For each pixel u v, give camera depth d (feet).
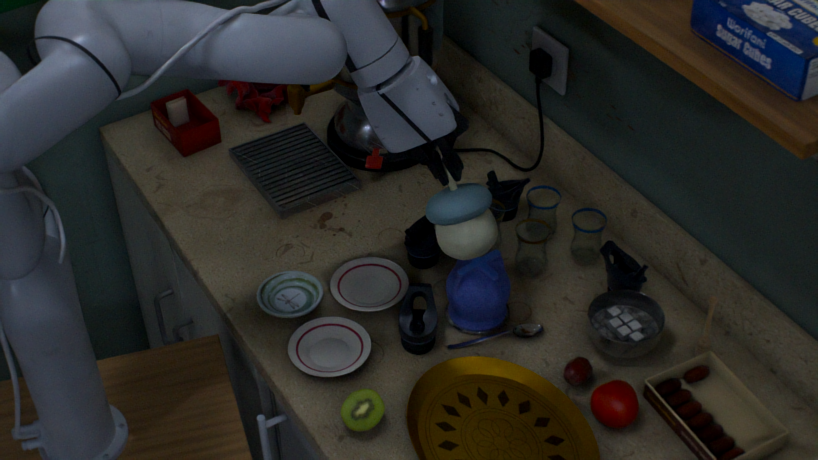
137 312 7.705
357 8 4.354
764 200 4.855
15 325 4.387
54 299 4.404
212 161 6.425
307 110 6.789
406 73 4.538
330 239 5.906
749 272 5.115
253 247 5.867
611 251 5.460
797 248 4.773
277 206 6.032
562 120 6.035
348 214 6.056
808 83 3.775
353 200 6.143
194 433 5.147
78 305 4.526
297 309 5.480
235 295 5.600
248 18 4.037
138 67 4.012
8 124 3.663
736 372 5.159
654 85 5.244
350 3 4.334
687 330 5.370
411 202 6.123
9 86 3.651
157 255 6.503
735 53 3.982
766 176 4.789
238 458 5.037
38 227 4.297
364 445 4.885
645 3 4.325
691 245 5.354
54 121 3.732
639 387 5.106
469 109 6.772
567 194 6.156
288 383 5.160
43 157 6.632
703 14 4.056
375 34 4.421
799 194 4.647
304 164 6.314
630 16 4.250
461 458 4.808
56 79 3.661
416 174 6.306
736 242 5.124
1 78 3.791
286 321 5.460
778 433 4.827
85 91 3.721
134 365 5.468
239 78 4.090
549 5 5.753
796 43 3.772
